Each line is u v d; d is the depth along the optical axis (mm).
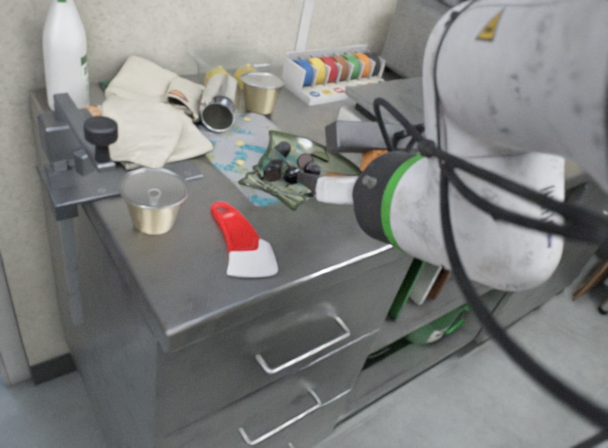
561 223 185
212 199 742
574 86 168
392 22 1210
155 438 732
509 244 379
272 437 1023
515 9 258
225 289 611
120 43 933
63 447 1261
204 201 735
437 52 349
